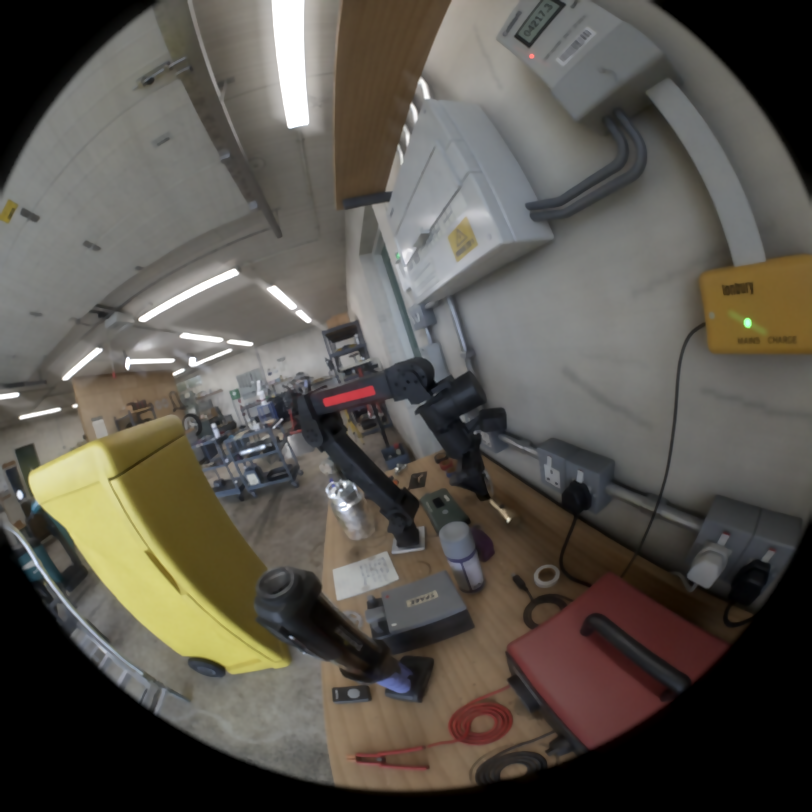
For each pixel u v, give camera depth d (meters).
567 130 0.165
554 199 0.214
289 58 0.390
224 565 0.703
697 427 0.132
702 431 0.125
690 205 0.088
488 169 0.249
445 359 0.834
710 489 0.102
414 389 0.404
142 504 0.422
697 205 0.081
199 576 0.478
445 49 0.207
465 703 0.091
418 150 0.319
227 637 0.378
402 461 2.529
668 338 0.161
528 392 0.448
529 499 0.471
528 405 0.459
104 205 0.407
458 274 0.374
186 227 0.998
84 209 0.310
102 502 0.299
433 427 0.418
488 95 0.224
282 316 4.835
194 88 0.270
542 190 0.252
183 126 0.401
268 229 1.579
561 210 0.213
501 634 0.207
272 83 0.508
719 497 0.084
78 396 1.612
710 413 0.116
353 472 0.495
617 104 0.078
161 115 0.279
